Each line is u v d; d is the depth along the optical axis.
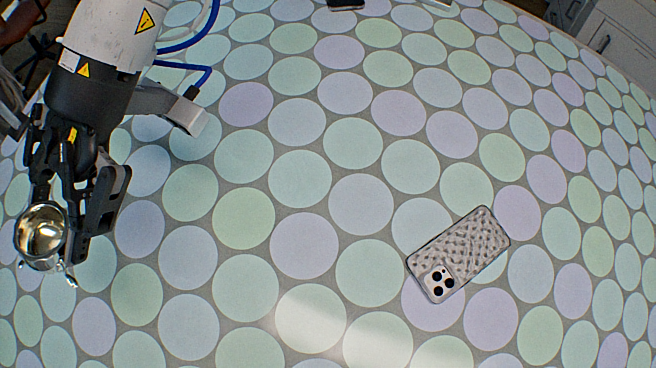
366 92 0.558
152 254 0.445
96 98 0.194
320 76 0.569
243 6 0.647
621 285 0.434
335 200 0.484
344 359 0.402
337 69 0.577
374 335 0.415
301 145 0.516
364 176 0.499
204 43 0.602
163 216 0.467
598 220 0.481
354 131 0.528
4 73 0.848
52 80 0.179
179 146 0.512
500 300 0.432
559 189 0.501
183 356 0.393
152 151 0.508
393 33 0.620
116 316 0.406
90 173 0.227
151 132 0.522
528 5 1.963
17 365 0.349
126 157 0.503
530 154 0.525
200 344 0.401
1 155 0.503
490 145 0.528
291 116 0.536
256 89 0.556
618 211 0.488
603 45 1.003
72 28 0.171
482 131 0.537
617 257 0.454
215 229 0.463
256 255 0.451
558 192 0.499
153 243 0.451
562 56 0.637
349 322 0.421
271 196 0.484
